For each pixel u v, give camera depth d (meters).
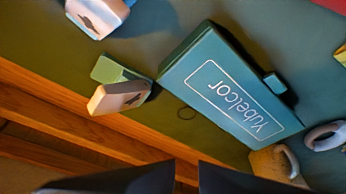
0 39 0.214
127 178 0.057
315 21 0.204
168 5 0.192
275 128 0.274
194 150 0.372
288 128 0.274
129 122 0.314
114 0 0.129
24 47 0.221
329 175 0.451
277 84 0.220
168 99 0.279
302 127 0.273
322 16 0.200
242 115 0.254
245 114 0.252
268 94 0.229
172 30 0.209
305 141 0.334
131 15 0.198
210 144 0.358
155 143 0.355
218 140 0.350
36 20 0.200
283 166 0.315
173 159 0.116
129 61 0.235
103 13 0.135
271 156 0.334
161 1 0.189
